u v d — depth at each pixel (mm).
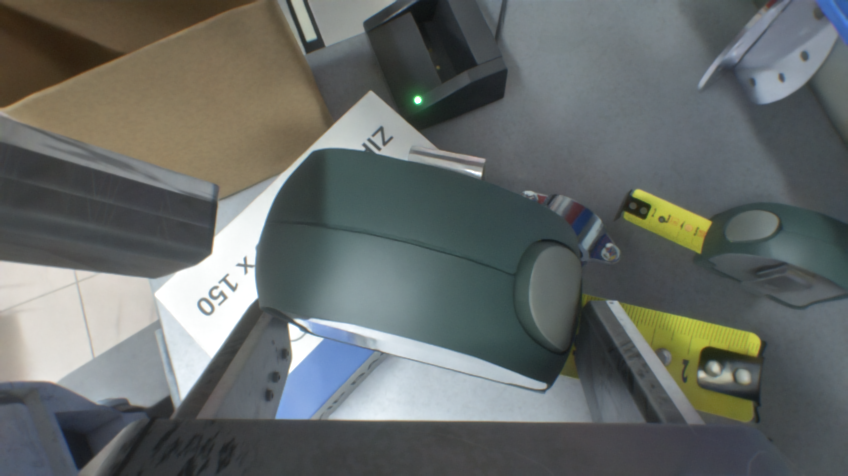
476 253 107
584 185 405
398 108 402
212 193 85
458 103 406
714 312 377
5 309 1367
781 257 318
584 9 440
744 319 374
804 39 345
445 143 420
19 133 66
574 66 428
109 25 329
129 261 81
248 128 350
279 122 359
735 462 75
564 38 435
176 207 80
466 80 386
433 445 78
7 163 65
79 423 841
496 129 420
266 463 75
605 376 124
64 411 764
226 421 82
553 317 112
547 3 443
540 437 79
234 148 363
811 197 391
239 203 420
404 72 406
